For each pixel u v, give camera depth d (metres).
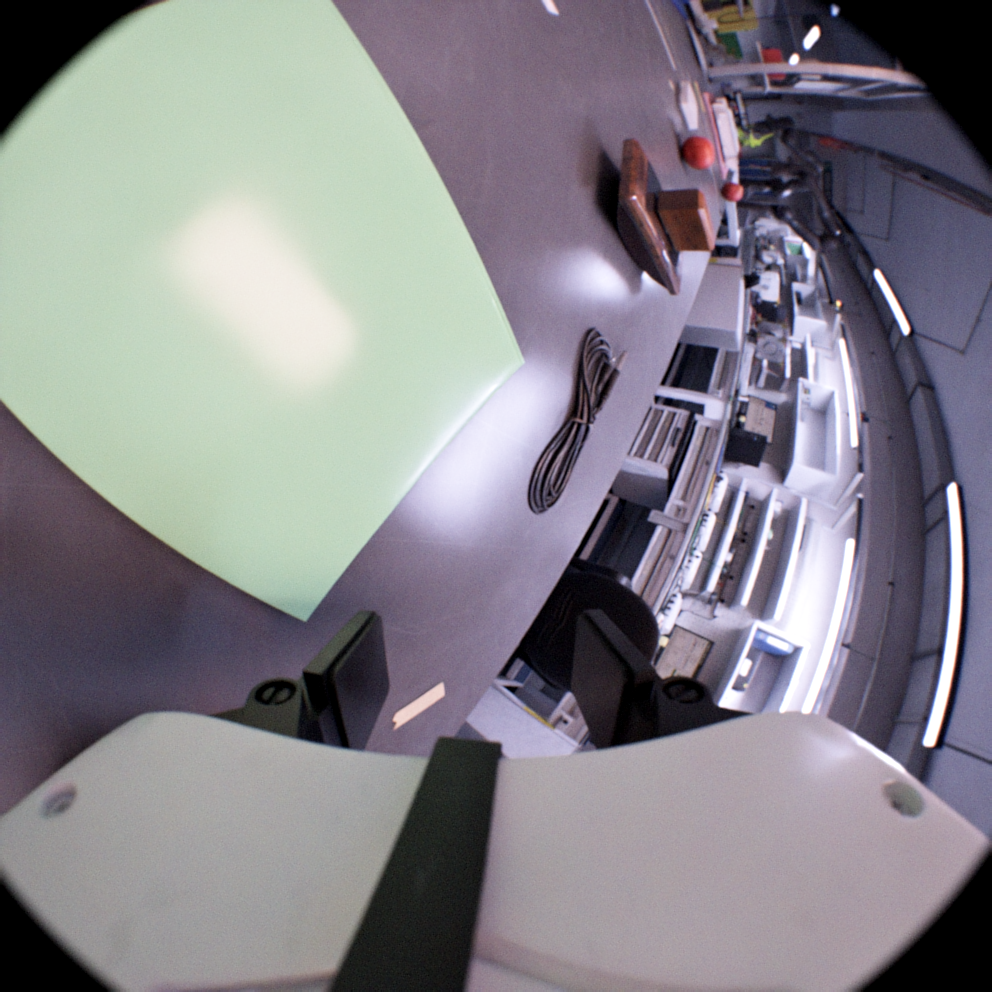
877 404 1.709
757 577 1.933
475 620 0.232
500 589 0.243
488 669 0.276
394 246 0.094
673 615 1.781
